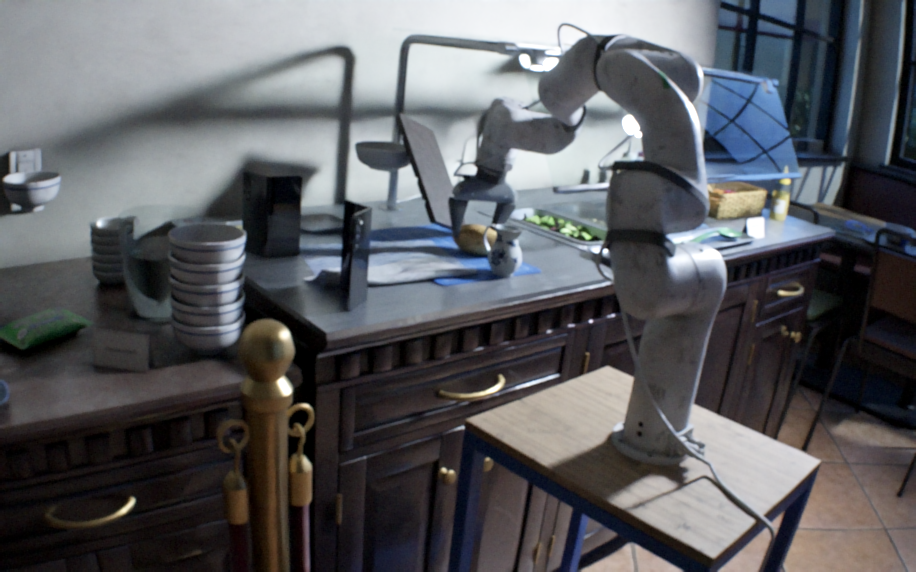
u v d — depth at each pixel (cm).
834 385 316.1
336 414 121.6
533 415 119.3
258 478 89.2
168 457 106.0
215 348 111.1
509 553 165.3
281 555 93.7
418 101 195.4
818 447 265.3
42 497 93.6
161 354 111.8
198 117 159.2
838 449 264.4
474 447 115.5
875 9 363.8
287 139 175.0
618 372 137.8
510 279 144.2
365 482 131.1
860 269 355.0
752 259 195.0
